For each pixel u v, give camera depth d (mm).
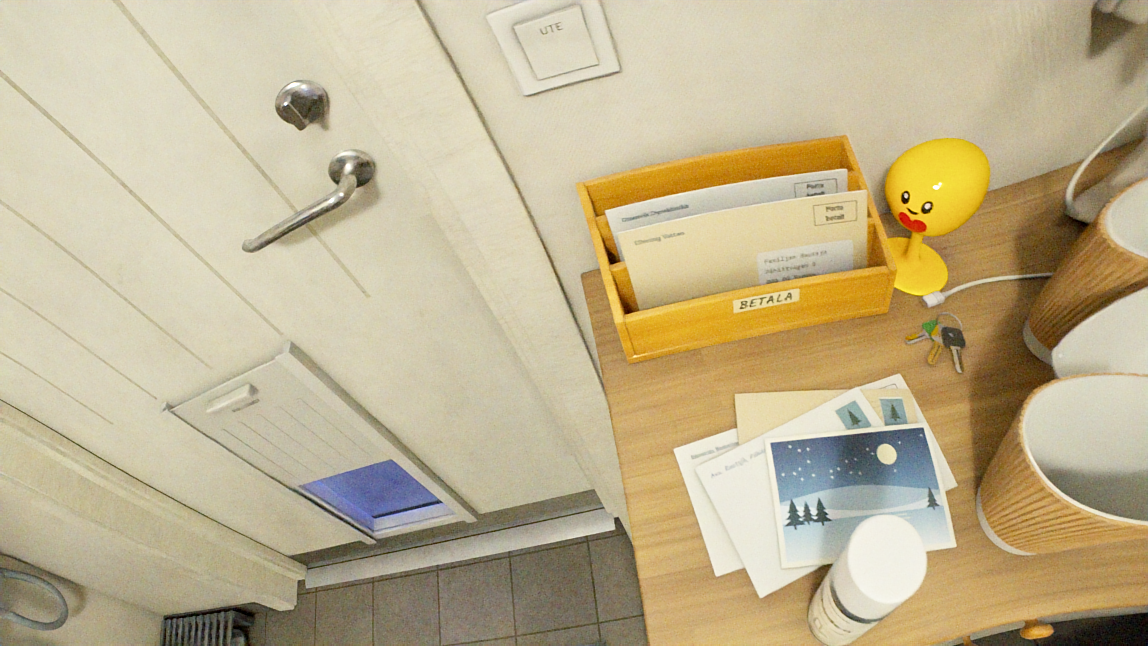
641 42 326
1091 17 315
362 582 1558
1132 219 296
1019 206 403
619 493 1033
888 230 449
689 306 430
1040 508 247
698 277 436
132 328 694
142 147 445
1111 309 256
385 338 799
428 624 1435
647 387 484
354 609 1533
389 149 519
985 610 307
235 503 1238
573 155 433
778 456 409
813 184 375
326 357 823
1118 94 360
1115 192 351
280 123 463
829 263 406
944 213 326
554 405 922
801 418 414
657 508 439
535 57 332
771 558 385
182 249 589
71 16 343
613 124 402
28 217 484
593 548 1355
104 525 1026
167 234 561
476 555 1460
